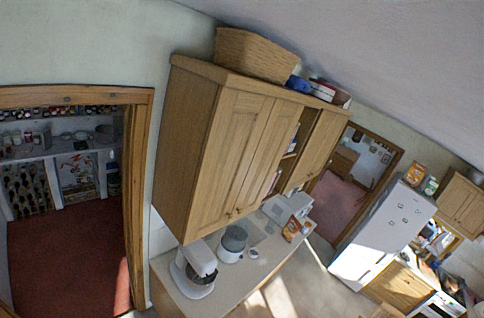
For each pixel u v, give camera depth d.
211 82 0.564
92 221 2.181
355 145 6.349
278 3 0.344
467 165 1.844
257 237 1.795
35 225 1.719
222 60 0.689
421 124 1.264
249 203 1.146
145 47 0.590
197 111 0.625
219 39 0.675
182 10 0.598
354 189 6.071
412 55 0.287
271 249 1.715
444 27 0.152
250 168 0.912
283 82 0.809
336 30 0.370
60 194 2.148
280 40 0.738
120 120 2.639
